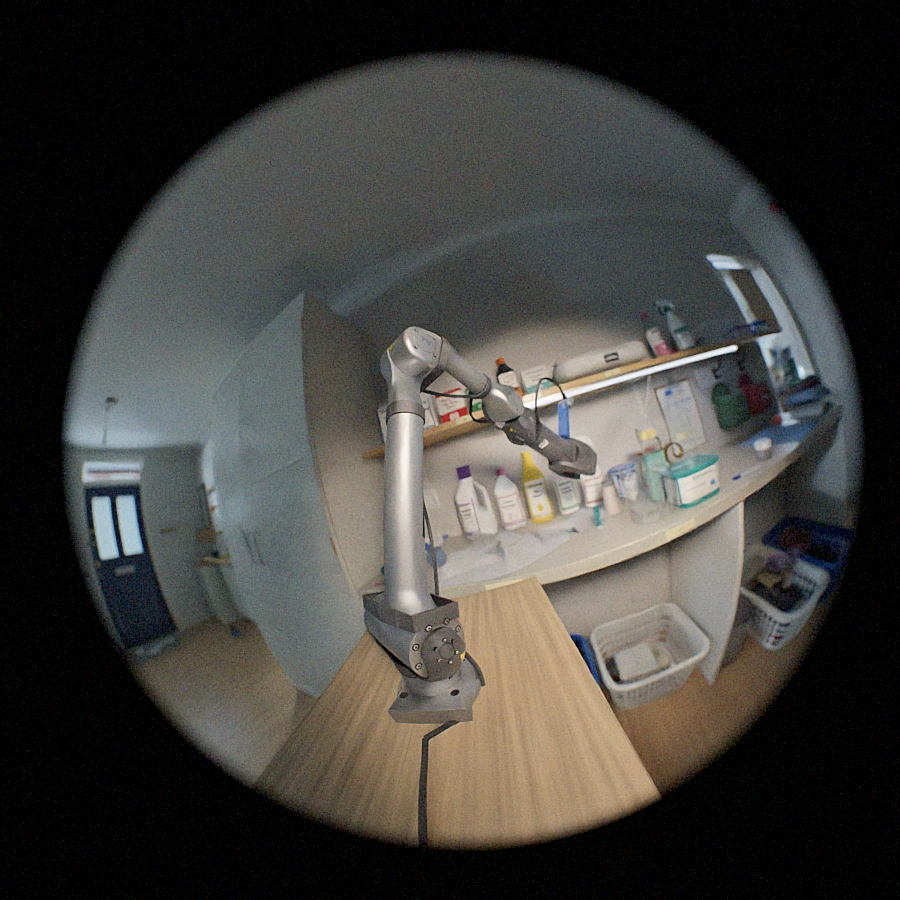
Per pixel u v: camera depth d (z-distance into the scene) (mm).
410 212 734
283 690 673
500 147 434
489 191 683
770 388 519
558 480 768
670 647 519
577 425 838
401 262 1030
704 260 603
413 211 732
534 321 884
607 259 785
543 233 867
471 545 729
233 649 941
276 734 333
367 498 800
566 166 511
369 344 1089
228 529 799
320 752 72
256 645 1093
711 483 361
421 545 215
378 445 984
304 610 627
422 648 144
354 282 1067
